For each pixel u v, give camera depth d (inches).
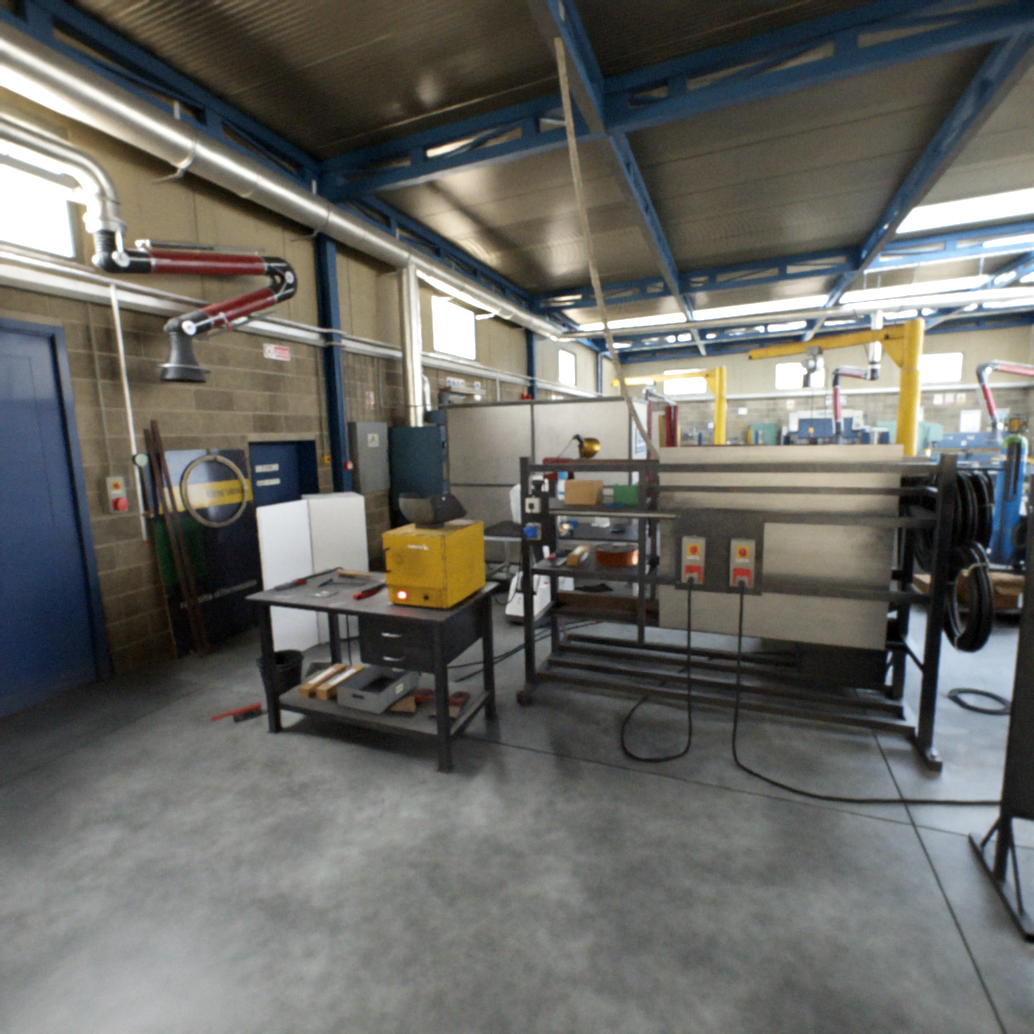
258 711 138.81
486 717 134.52
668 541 140.57
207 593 186.19
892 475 119.79
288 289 198.31
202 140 164.72
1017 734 78.25
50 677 149.52
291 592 128.11
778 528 130.46
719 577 125.48
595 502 143.09
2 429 138.21
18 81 126.01
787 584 121.82
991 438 475.84
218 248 176.14
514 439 256.45
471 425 263.40
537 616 152.15
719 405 558.52
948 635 113.80
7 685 140.68
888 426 572.98
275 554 166.24
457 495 271.54
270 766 117.03
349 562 185.70
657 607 156.28
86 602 157.31
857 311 425.41
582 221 147.46
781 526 130.12
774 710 128.07
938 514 109.05
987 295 395.42
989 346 672.51
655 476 147.88
